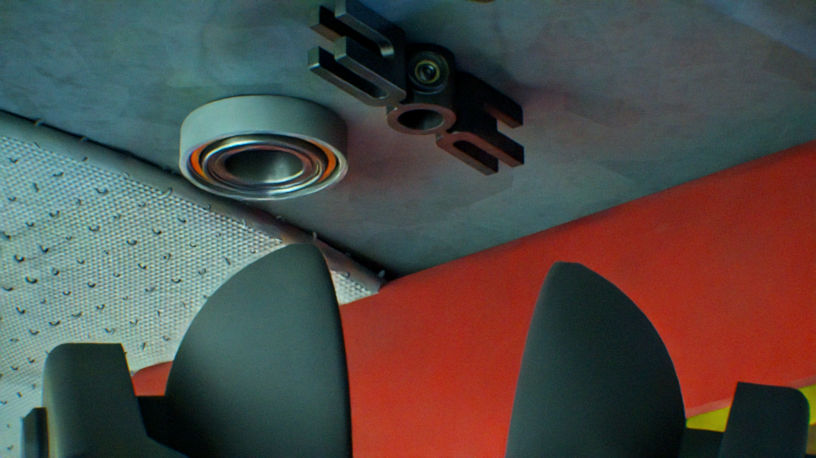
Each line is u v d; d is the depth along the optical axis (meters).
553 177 0.418
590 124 0.397
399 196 0.426
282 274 0.181
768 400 0.180
